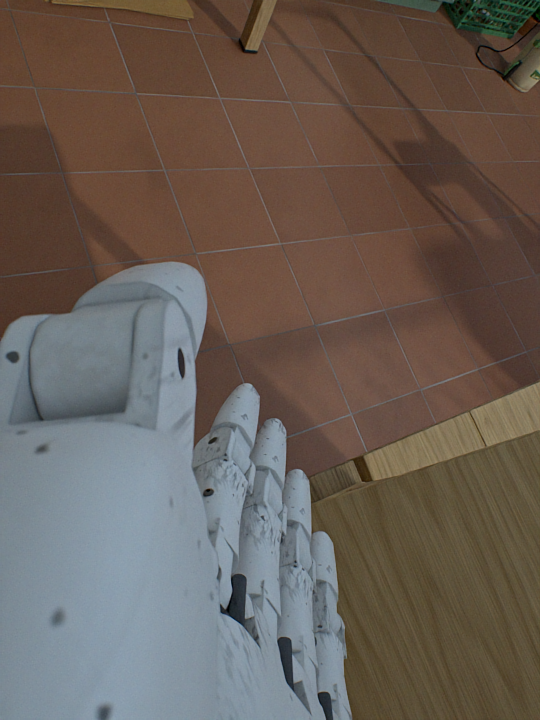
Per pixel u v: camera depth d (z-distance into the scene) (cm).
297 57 189.2
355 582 24.3
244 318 136.6
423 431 45.6
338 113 187.3
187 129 152.8
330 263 157.6
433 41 238.7
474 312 178.5
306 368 139.2
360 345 150.6
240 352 132.2
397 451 43.5
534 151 241.2
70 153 132.4
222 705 6.1
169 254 134.0
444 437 46.3
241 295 139.0
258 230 150.1
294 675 9.4
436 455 45.2
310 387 137.5
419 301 168.6
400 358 155.5
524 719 20.4
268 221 153.1
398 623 23.2
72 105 138.3
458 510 21.7
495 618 20.9
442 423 46.9
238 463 12.5
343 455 134.0
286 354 138.1
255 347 134.7
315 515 25.5
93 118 139.7
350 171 178.0
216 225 144.1
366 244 167.7
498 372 172.3
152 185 139.8
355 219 170.0
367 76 204.4
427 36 238.0
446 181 200.8
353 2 220.9
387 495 23.4
